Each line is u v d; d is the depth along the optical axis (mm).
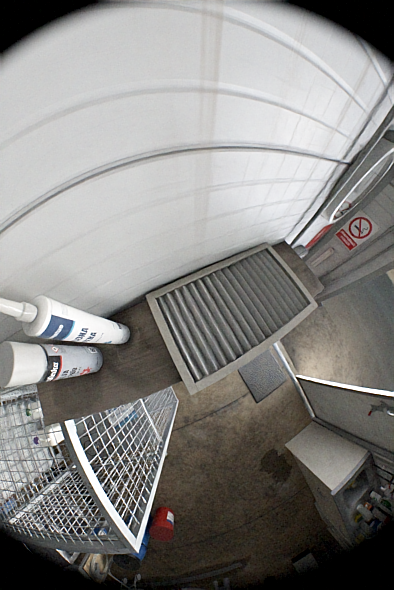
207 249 264
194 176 123
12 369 88
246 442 1242
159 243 192
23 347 114
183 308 287
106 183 92
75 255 136
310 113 74
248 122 82
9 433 649
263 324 270
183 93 52
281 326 268
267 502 784
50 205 79
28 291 130
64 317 125
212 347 259
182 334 275
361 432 598
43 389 231
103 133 59
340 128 89
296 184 185
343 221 508
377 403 497
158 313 278
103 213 115
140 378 260
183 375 230
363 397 622
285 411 1371
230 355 247
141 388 251
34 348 129
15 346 103
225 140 96
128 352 282
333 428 918
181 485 996
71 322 134
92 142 60
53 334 113
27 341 212
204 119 74
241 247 322
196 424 1378
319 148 121
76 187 82
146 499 273
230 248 302
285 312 286
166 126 71
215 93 56
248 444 1227
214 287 315
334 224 543
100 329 191
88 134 55
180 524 682
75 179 78
